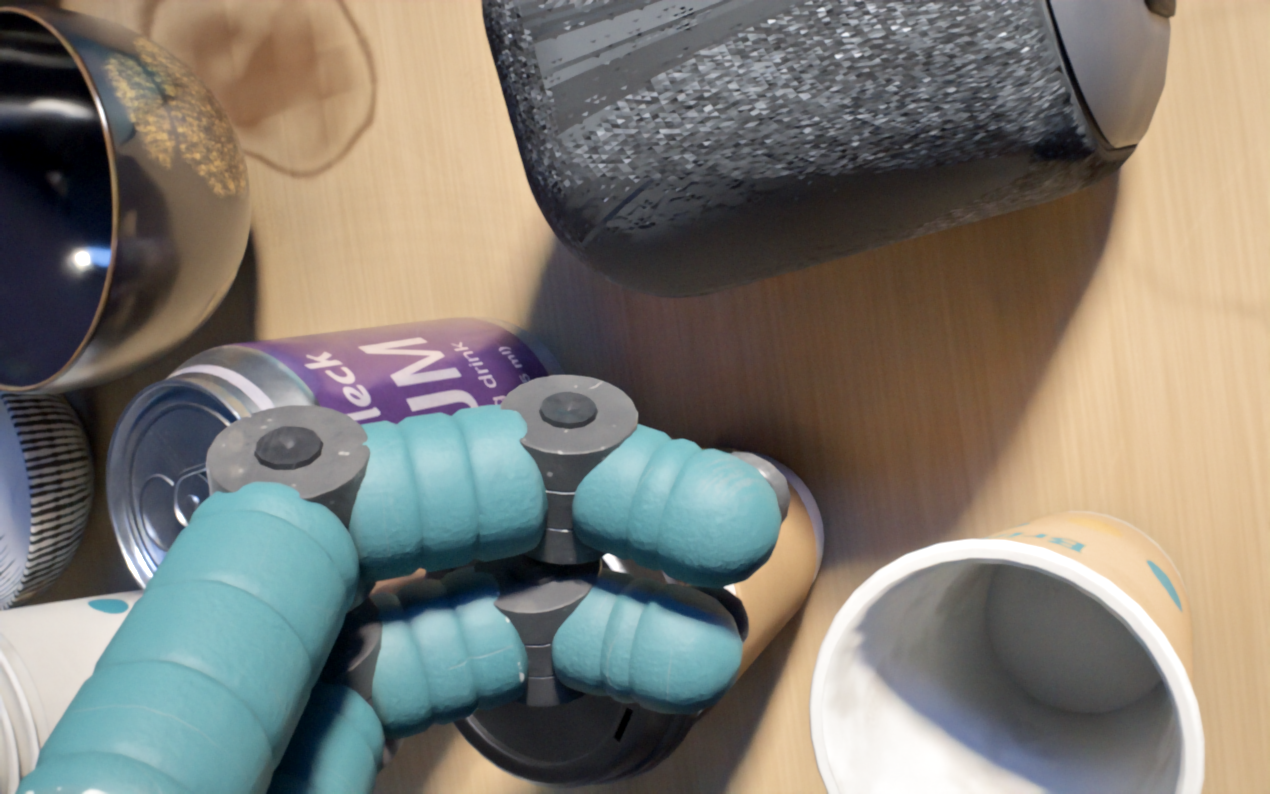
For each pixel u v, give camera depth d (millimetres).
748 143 233
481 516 110
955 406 318
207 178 360
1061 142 219
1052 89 212
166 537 288
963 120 217
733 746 360
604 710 249
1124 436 299
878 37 216
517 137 265
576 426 113
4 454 502
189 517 281
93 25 351
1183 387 291
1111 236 295
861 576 335
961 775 275
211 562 94
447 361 323
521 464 111
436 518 108
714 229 248
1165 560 287
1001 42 209
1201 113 282
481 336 345
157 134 344
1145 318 294
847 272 328
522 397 117
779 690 351
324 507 103
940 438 321
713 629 115
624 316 361
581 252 266
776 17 224
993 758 284
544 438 112
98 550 487
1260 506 286
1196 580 294
